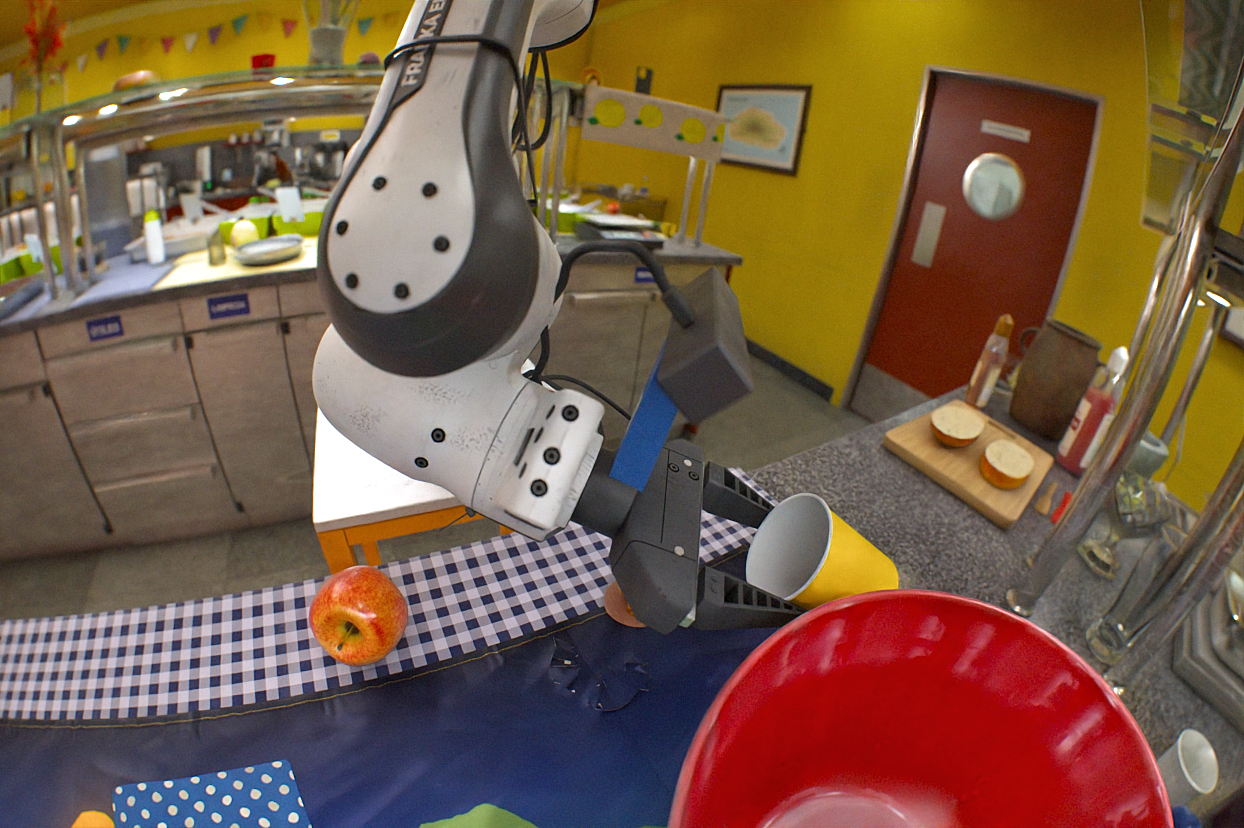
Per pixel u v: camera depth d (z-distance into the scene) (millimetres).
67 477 816
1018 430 817
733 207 3337
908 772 228
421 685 287
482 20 167
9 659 134
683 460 323
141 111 670
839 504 544
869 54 2125
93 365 777
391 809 202
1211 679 207
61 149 567
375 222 151
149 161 2787
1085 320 1489
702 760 161
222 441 1124
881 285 2435
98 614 223
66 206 643
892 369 2515
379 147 159
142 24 2084
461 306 164
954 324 2139
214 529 1263
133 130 709
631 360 1833
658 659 339
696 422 187
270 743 212
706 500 330
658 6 3558
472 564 398
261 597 309
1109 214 1290
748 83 2950
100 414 851
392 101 162
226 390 1079
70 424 791
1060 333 740
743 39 2878
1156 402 258
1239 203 116
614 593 389
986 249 1908
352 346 179
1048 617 374
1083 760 142
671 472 306
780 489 561
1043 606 390
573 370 1712
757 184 3097
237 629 277
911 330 2372
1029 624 201
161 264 1040
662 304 1785
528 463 211
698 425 2416
